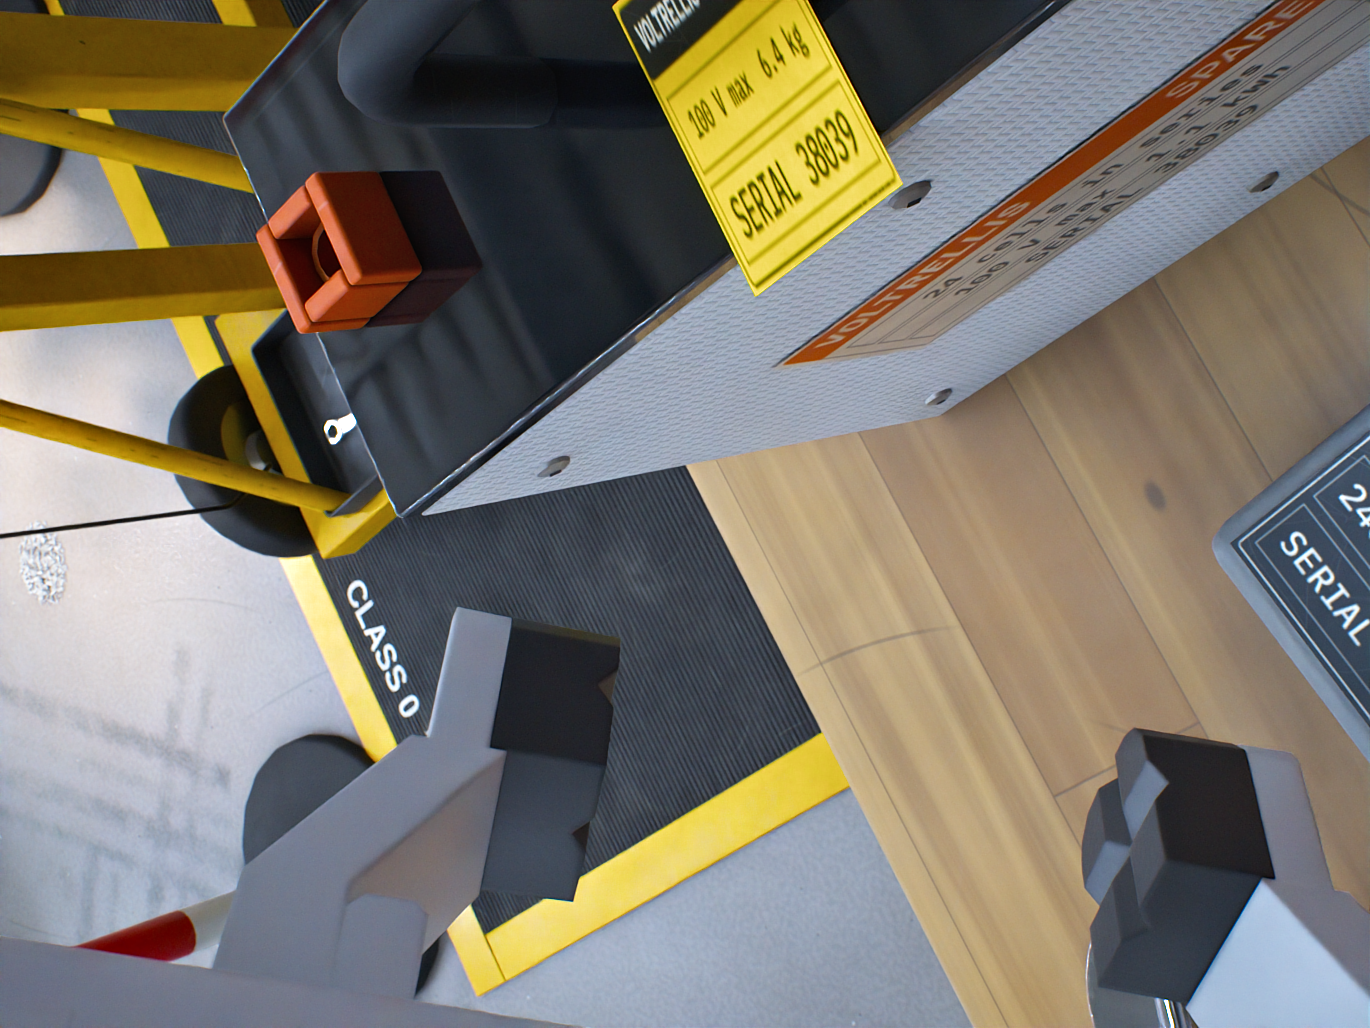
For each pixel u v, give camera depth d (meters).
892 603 0.485
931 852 0.487
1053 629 0.456
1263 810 0.166
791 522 0.502
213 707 2.148
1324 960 0.155
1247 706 0.427
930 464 0.472
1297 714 0.420
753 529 0.510
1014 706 0.466
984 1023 0.484
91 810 2.335
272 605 2.056
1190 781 0.167
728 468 0.513
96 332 2.197
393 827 0.145
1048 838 0.465
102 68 1.308
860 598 0.491
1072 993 0.466
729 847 1.683
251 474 1.680
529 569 1.796
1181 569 0.433
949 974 0.489
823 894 1.629
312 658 2.025
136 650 2.229
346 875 0.140
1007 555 0.462
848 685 0.497
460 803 0.151
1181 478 0.430
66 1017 0.119
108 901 2.337
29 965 0.122
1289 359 0.411
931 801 0.485
